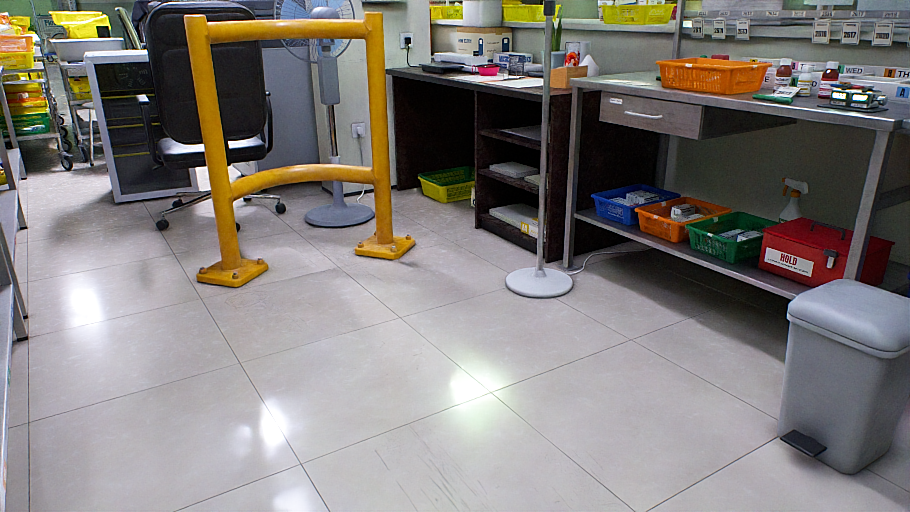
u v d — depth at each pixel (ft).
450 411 6.131
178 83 9.719
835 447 5.241
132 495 5.127
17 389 6.576
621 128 9.521
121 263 9.776
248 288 8.857
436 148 13.560
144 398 6.397
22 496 5.132
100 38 17.500
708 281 8.890
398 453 5.568
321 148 13.102
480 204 10.943
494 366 6.880
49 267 9.661
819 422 5.308
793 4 8.593
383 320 7.910
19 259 9.984
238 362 7.022
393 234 10.858
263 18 12.217
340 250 10.182
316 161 13.659
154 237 10.862
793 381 5.420
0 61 14.329
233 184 8.972
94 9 50.689
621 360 6.963
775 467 5.343
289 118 13.070
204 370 6.876
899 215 7.389
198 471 5.383
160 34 9.309
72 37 18.773
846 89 5.806
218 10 9.532
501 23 12.567
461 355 7.104
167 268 9.567
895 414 5.259
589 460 5.453
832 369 5.090
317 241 10.582
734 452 5.526
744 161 8.927
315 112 12.967
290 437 5.792
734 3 9.060
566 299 8.406
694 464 5.390
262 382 6.643
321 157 13.212
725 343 7.280
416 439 5.744
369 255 9.892
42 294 8.752
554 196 9.225
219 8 9.526
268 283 9.015
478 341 7.392
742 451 5.537
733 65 7.309
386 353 7.163
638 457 5.481
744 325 7.677
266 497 5.088
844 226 7.945
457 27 12.925
